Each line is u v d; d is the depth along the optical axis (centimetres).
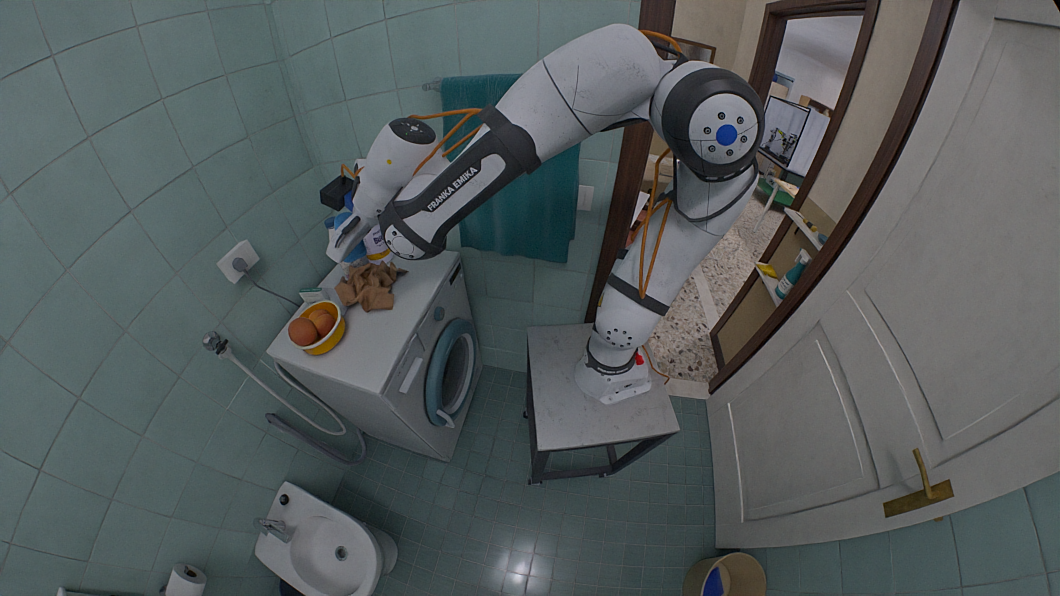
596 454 130.0
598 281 98.5
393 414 76.2
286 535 61.8
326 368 67.7
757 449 90.5
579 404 70.2
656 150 207.8
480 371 159.4
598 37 19.8
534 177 67.0
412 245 35.4
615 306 42.1
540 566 95.8
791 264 101.8
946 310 23.3
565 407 69.7
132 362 31.1
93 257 19.8
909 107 24.6
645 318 40.7
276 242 74.2
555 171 64.4
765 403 93.4
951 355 21.1
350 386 66.9
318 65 55.1
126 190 24.4
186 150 36.5
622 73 20.9
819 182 79.7
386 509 110.3
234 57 37.3
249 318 68.0
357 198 40.2
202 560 38.8
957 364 19.2
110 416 23.7
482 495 117.6
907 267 35.2
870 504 33.0
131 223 27.7
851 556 36.0
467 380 126.8
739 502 89.5
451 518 109.8
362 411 87.5
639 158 63.7
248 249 61.5
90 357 20.1
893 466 30.4
